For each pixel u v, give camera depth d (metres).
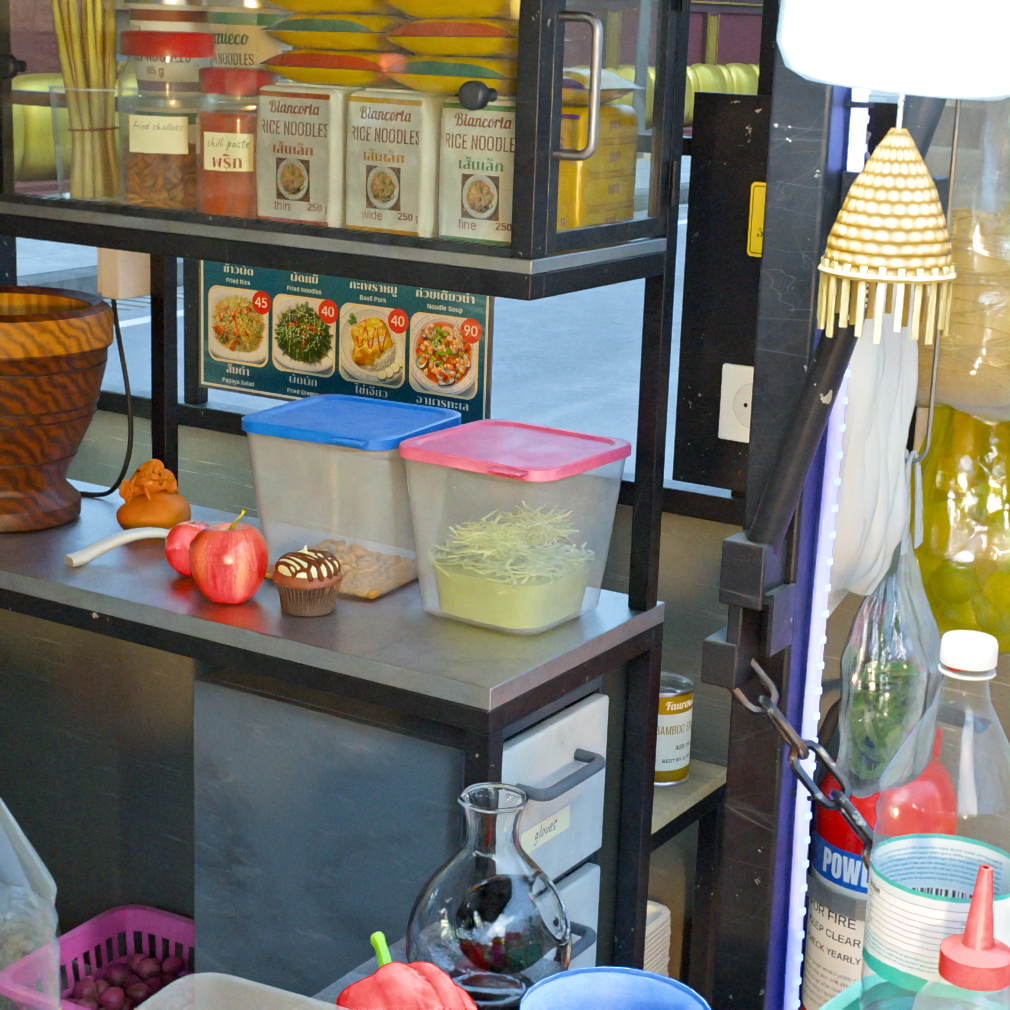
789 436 1.200
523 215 1.605
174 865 2.345
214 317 2.537
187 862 2.333
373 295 2.396
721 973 1.333
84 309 2.061
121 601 1.878
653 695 1.939
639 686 1.933
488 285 1.637
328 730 1.808
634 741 1.949
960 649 1.074
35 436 2.057
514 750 1.785
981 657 1.073
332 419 1.929
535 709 1.737
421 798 1.764
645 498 1.871
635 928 1.991
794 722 1.286
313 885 1.854
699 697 2.284
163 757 2.321
